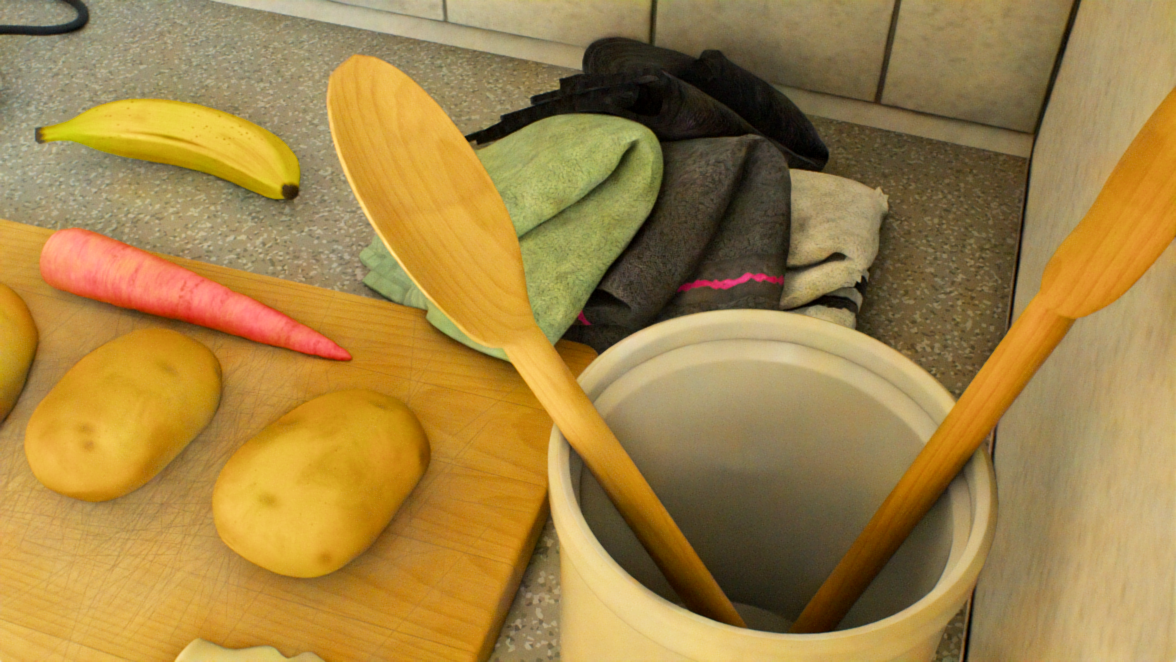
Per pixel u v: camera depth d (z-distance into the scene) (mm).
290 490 430
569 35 777
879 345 355
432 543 470
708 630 281
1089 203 439
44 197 677
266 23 830
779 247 566
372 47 805
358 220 662
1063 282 267
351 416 456
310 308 574
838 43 713
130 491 470
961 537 318
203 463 500
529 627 467
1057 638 305
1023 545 396
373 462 447
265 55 797
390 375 540
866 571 359
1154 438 258
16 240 612
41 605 446
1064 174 536
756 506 422
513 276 313
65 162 703
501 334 301
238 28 825
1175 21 352
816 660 280
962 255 642
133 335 491
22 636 436
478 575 459
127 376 467
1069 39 661
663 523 338
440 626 442
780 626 456
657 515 336
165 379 472
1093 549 290
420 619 444
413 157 294
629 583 291
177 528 474
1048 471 384
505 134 658
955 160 710
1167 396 256
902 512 338
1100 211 259
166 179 690
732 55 744
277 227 657
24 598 449
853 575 362
